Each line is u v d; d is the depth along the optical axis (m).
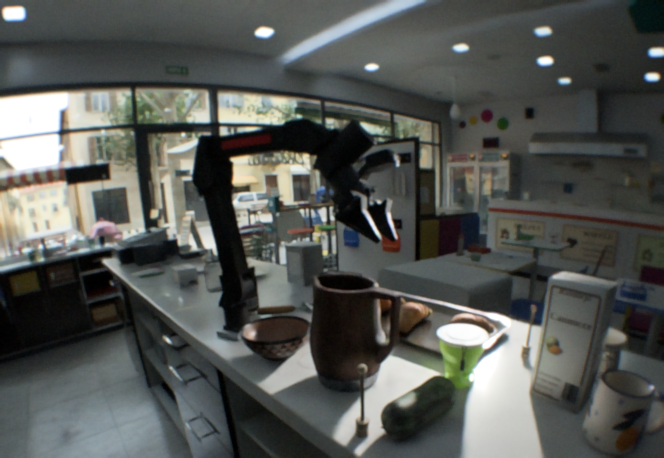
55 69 2.717
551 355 0.489
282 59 4.335
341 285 0.628
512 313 2.236
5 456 1.625
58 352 3.083
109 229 4.022
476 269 1.576
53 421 1.995
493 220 4.887
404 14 2.834
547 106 5.453
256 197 22.580
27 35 2.321
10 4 1.774
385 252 2.803
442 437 0.462
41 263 2.881
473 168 6.989
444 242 3.527
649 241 3.268
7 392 2.330
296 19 3.192
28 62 2.517
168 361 1.413
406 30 3.194
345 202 0.563
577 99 4.979
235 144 0.678
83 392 2.359
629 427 0.348
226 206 0.758
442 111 6.844
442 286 1.391
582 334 0.439
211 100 4.102
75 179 3.179
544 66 3.948
